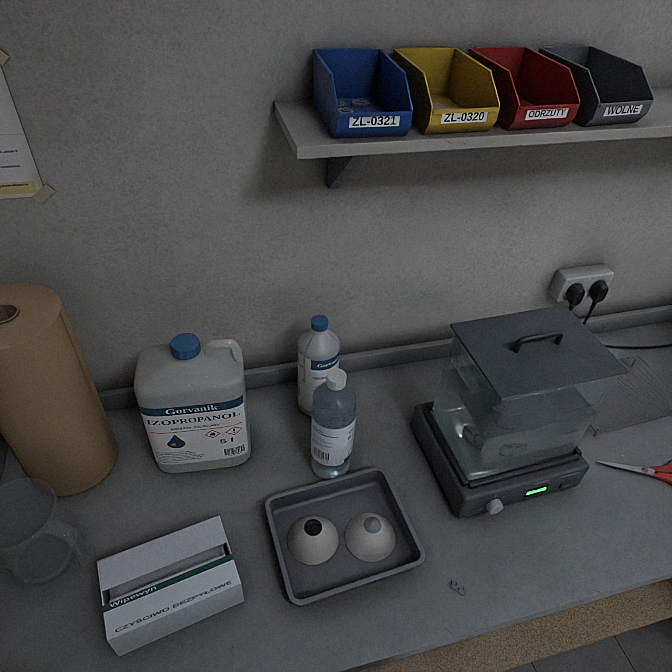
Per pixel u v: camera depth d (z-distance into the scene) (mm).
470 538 951
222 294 1037
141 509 958
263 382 1186
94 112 761
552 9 836
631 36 902
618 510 1010
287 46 770
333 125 704
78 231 874
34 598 835
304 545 892
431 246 1097
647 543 963
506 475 950
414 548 905
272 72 788
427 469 1055
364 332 1217
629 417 1188
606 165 1076
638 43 914
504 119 771
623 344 1375
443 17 801
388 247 1069
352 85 817
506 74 748
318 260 1044
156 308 1018
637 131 818
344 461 994
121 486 990
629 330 1420
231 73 774
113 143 796
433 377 1248
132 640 767
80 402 871
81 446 911
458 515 962
